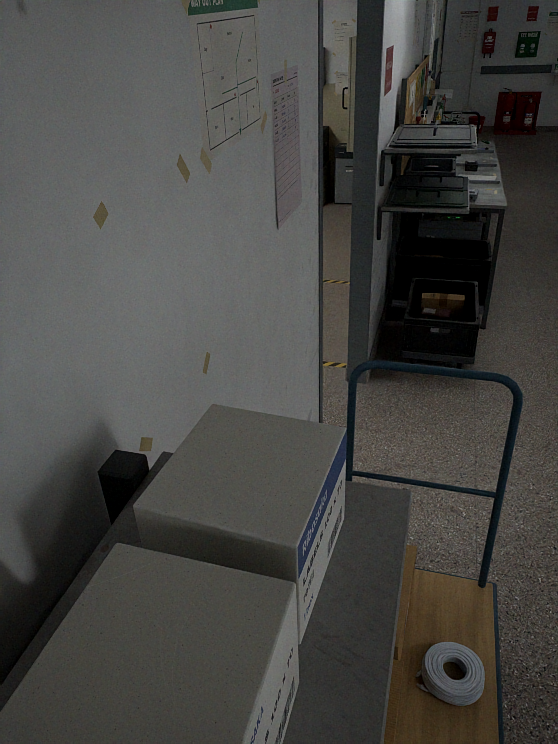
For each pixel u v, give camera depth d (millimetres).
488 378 1578
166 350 778
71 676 319
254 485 444
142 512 430
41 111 494
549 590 2096
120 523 564
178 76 727
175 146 739
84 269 579
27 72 473
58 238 534
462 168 4235
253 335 1150
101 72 570
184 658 325
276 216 1215
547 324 3847
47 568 573
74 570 621
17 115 468
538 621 1992
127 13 603
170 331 784
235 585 366
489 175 4027
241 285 1047
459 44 9450
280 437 493
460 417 3007
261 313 1187
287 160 1245
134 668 321
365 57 2480
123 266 649
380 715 400
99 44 562
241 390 1114
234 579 370
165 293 757
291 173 1286
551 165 7668
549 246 5091
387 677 423
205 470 461
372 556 518
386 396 3198
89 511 637
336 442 484
